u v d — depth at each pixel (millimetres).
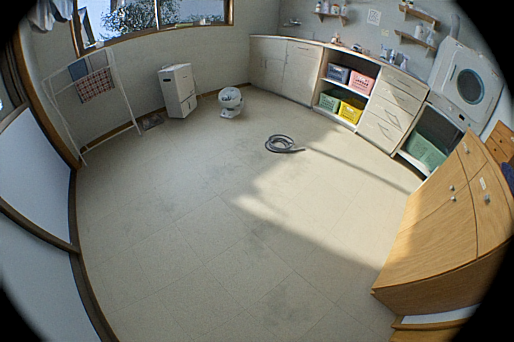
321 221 836
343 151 1266
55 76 586
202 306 521
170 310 484
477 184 177
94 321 281
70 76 715
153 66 1276
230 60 1804
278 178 1050
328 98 1537
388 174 1089
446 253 204
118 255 634
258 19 1524
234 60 1838
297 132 1422
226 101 1415
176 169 1085
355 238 746
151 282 570
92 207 813
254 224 831
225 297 562
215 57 1651
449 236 236
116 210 827
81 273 479
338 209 885
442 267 183
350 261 656
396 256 509
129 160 1141
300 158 1186
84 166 1081
